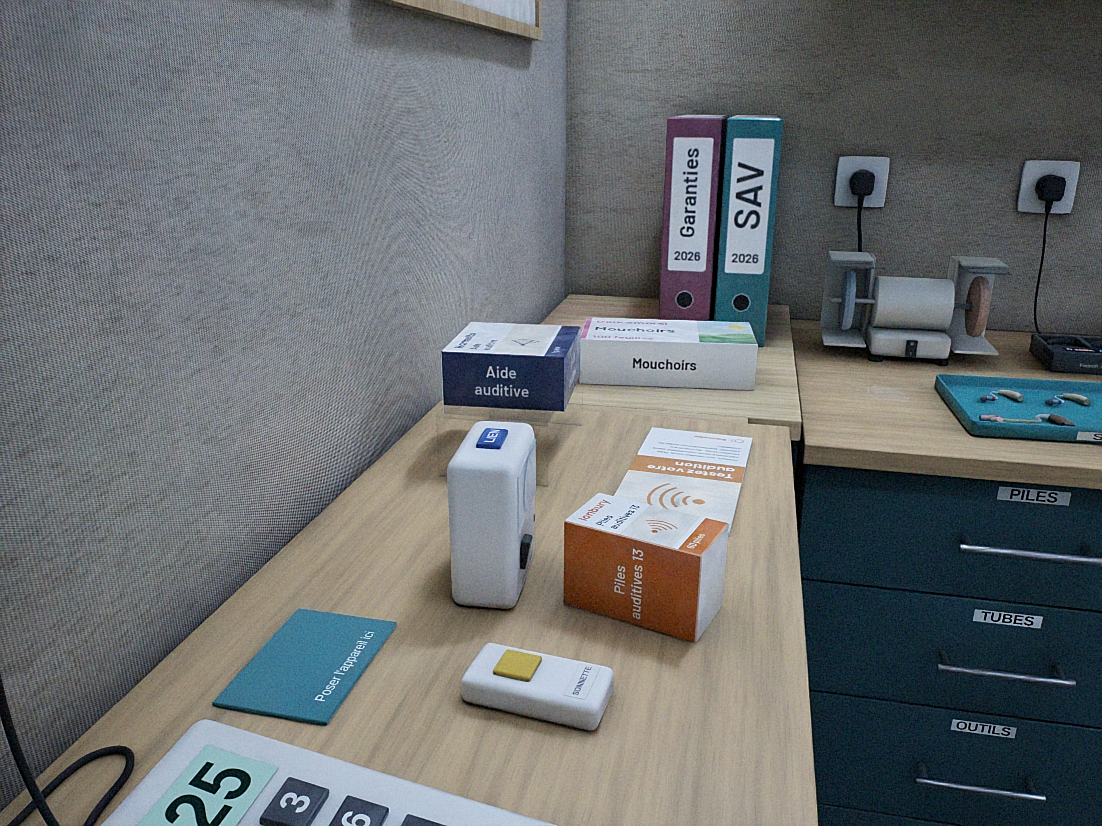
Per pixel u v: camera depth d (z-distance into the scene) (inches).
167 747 17.87
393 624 21.93
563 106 59.82
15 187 16.06
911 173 56.95
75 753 17.67
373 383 32.64
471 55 40.42
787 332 53.93
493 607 22.72
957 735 43.08
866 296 53.20
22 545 16.91
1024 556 37.83
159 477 20.86
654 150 60.16
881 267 59.33
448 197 38.95
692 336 43.69
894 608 41.59
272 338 25.39
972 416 42.19
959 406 41.86
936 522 39.72
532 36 48.10
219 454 23.23
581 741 18.10
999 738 42.61
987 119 54.89
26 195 16.33
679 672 20.29
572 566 22.52
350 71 28.78
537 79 52.44
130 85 18.79
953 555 40.05
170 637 21.75
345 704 19.19
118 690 19.98
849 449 38.71
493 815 14.23
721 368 42.91
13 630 16.84
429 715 18.86
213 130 21.82
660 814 16.23
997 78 54.01
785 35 55.93
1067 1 51.80
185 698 19.35
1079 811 42.95
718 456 32.19
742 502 28.88
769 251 48.70
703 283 50.13
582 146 61.17
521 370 29.90
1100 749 41.59
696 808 16.36
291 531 27.40
